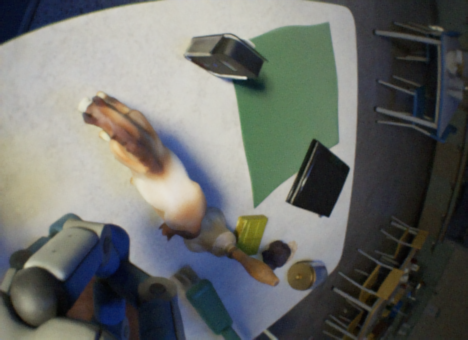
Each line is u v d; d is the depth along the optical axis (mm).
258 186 519
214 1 353
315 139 577
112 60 296
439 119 1670
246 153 476
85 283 95
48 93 258
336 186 665
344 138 680
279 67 467
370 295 3922
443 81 1530
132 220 379
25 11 430
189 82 374
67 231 108
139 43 311
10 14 403
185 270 470
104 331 68
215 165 446
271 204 564
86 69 279
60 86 265
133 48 308
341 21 548
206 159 431
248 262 385
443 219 4507
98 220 344
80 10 714
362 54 1854
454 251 4514
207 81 391
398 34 1713
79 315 229
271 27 431
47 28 228
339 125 647
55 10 654
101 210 344
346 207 807
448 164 4255
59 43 246
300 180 576
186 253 460
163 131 372
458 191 4182
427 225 5010
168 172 253
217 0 355
